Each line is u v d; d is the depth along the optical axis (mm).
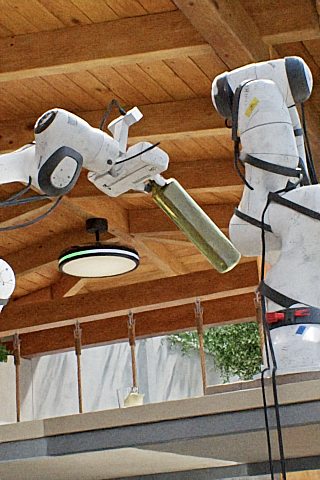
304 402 1670
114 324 7517
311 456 2814
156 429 1776
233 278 6208
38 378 8025
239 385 1731
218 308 7189
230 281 6211
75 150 2052
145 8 3627
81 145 2052
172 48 3585
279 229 1878
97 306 6570
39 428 1871
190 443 2205
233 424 1714
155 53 3626
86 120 4661
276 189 1958
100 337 7538
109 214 6053
